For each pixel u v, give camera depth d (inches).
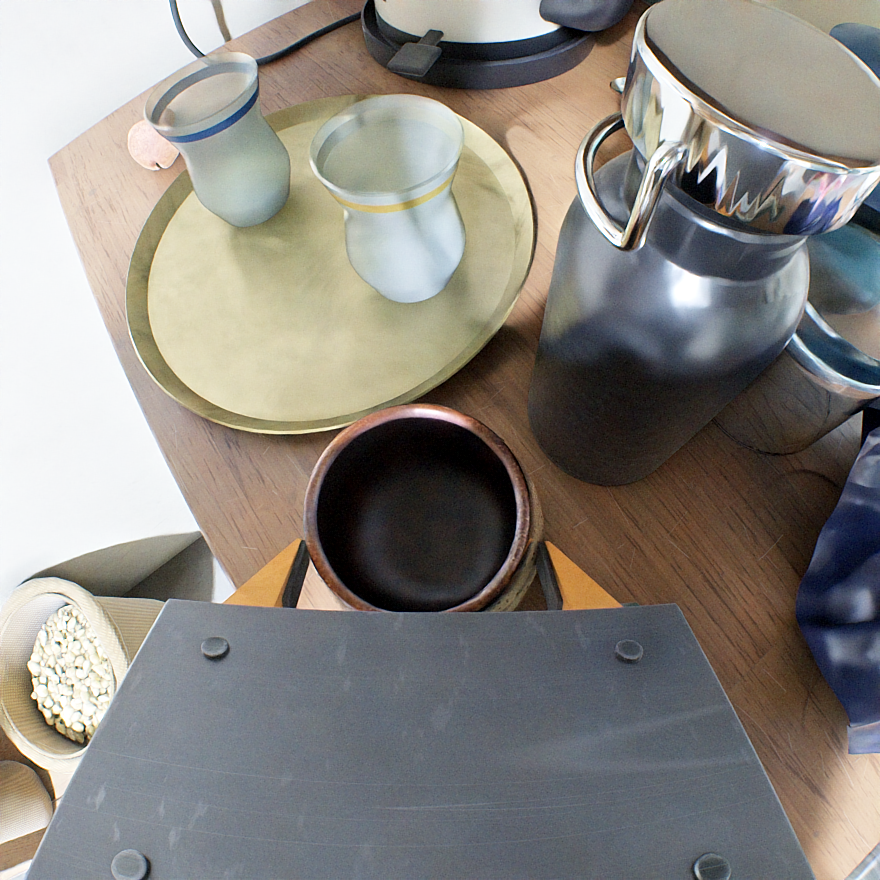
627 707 3.71
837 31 6.39
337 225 11.63
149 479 34.12
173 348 10.94
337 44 14.40
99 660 32.29
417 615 4.73
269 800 2.95
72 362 22.46
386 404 9.87
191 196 12.43
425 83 13.18
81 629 33.13
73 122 14.36
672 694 3.79
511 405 10.03
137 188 13.00
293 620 4.60
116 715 3.40
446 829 2.84
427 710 3.74
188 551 45.66
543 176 11.82
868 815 6.76
